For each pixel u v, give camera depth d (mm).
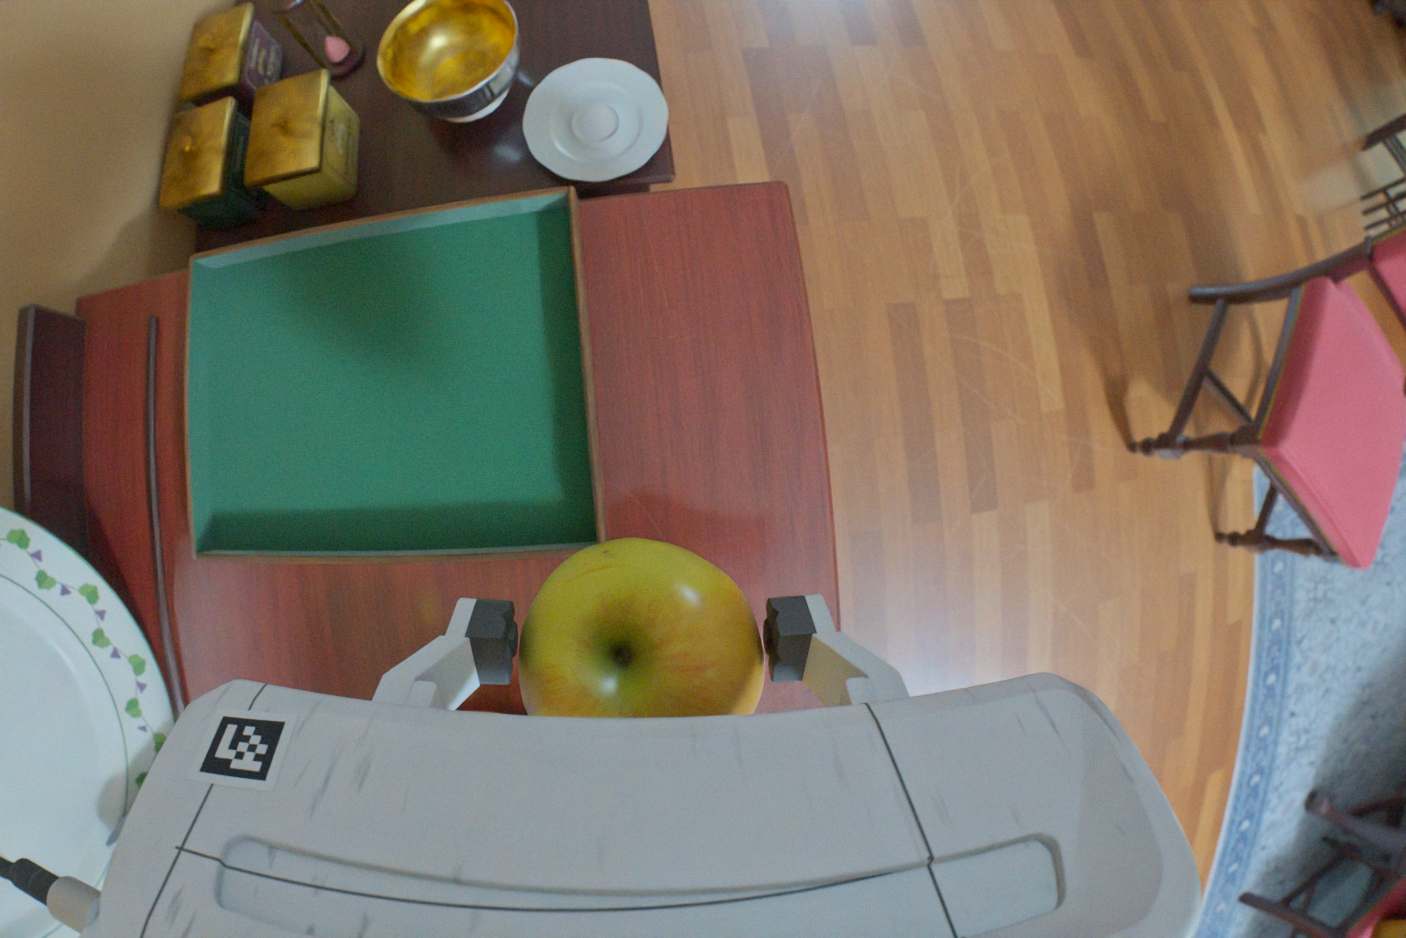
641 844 84
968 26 1265
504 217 330
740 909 72
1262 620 974
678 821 87
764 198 324
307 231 320
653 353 318
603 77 484
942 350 1173
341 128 472
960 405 1154
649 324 320
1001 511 1115
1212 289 1027
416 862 79
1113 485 1091
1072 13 1247
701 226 325
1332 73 1131
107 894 61
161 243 480
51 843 212
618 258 326
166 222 487
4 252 303
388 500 315
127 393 346
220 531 321
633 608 149
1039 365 1146
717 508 305
